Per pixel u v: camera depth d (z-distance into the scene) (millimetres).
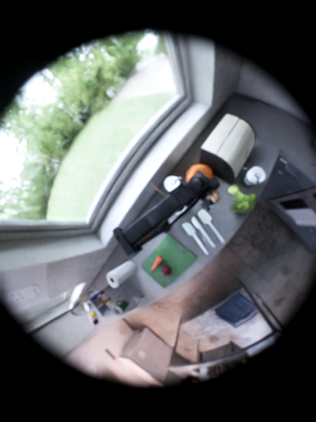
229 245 1097
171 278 534
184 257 523
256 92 300
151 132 470
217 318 794
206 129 549
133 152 489
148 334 1192
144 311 1464
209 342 809
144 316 1444
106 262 802
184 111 456
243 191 431
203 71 215
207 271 1166
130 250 195
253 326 597
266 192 732
